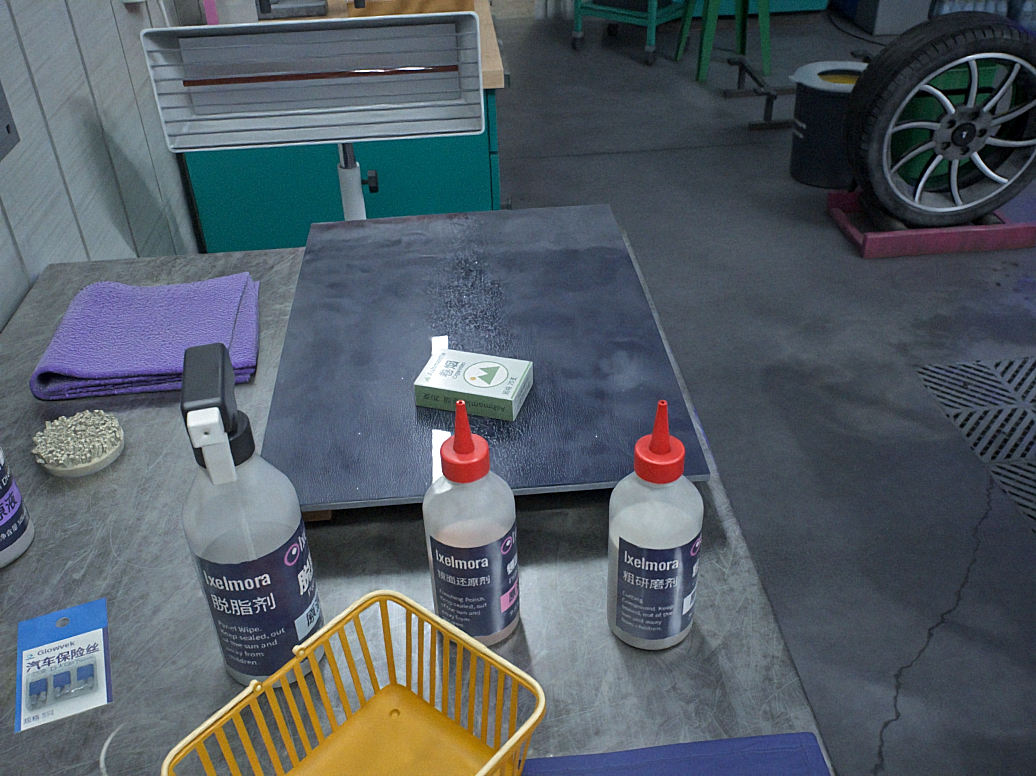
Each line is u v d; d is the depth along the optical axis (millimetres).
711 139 3876
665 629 653
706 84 4431
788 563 1967
